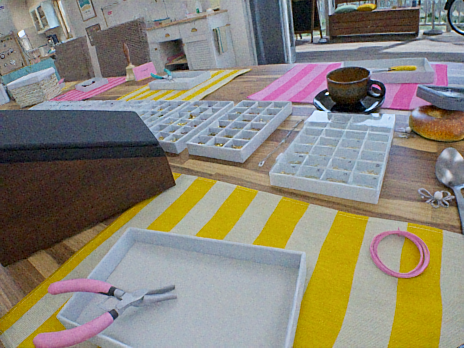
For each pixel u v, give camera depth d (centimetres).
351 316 22.0
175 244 31.8
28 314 28.4
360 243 27.8
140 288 28.5
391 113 49.8
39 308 28.9
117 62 156.1
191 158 51.4
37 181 33.7
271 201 36.1
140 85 117.3
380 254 26.2
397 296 22.4
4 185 31.9
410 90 56.6
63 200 36.2
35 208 34.8
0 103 283.5
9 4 711.5
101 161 36.7
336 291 24.2
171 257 31.2
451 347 17.8
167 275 29.2
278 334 21.8
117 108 86.3
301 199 35.6
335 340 20.7
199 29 336.3
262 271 27.2
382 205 31.6
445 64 66.7
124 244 32.9
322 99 58.8
